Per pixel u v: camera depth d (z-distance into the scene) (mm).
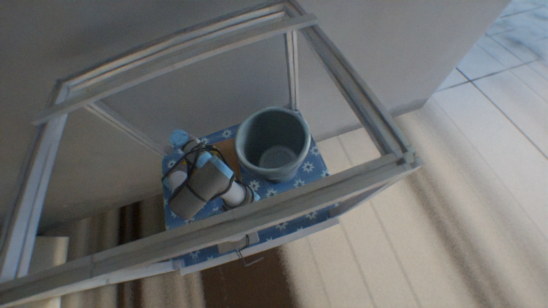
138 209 1687
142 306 1331
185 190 439
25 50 506
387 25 837
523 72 1829
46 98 651
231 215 288
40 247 1398
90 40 549
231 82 891
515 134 1544
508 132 1562
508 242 1209
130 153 1100
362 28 819
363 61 1010
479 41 2106
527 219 1249
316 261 1345
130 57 535
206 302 1305
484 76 1866
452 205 1375
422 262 1245
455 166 1500
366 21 791
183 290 1355
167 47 557
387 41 925
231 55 766
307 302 1238
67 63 580
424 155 1578
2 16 426
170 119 972
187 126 1061
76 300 1393
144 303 1339
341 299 1220
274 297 1275
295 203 293
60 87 513
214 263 771
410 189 1474
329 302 1221
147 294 1366
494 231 1253
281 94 1068
